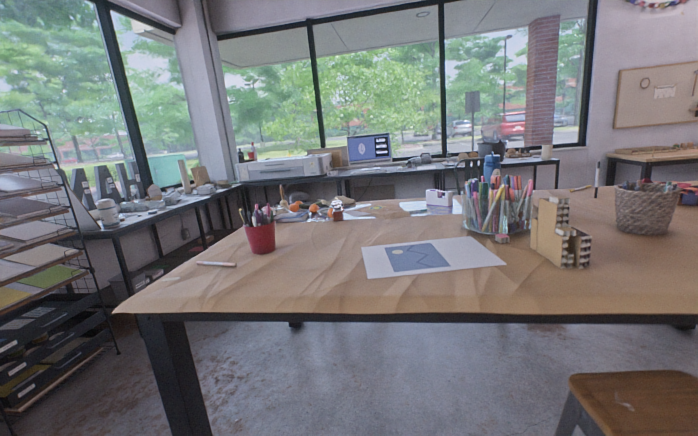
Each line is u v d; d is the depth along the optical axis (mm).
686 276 806
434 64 21939
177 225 3607
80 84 28717
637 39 3455
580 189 1784
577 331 1972
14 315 1980
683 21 3353
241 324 2421
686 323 754
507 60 43673
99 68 30108
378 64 9719
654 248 978
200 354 2117
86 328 1984
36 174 1989
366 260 1106
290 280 1012
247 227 1234
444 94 3951
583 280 837
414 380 1720
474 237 1223
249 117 26562
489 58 42167
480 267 969
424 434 1413
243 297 932
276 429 1511
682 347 1760
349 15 3939
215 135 4173
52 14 5192
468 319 840
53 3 4770
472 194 1274
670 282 786
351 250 1217
